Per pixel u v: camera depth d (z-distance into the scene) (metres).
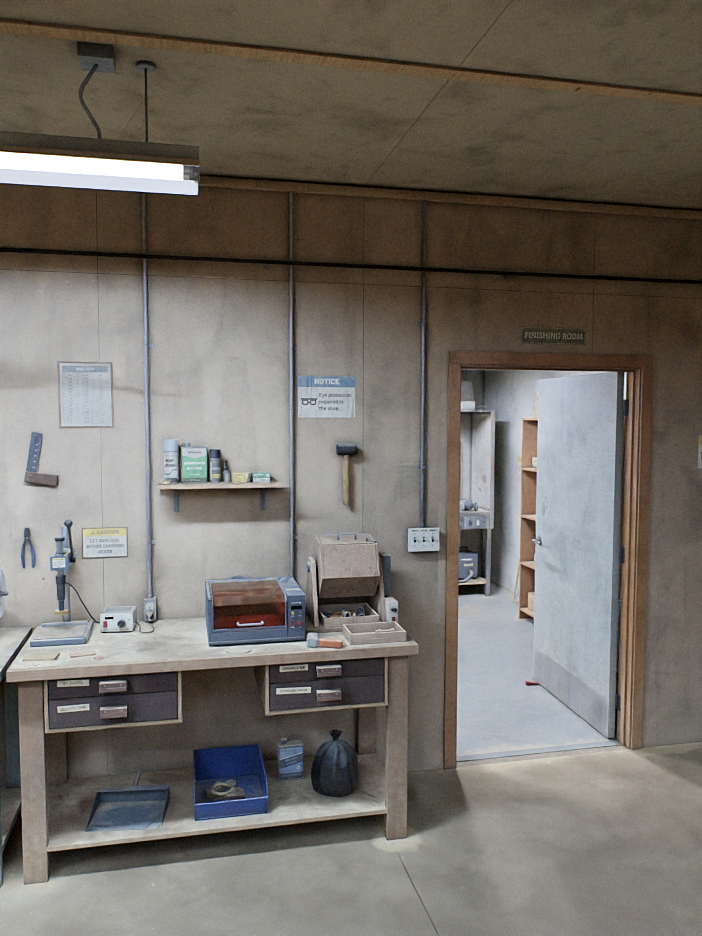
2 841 2.928
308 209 3.516
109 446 3.392
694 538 4.079
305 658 3.012
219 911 2.729
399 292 3.636
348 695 3.086
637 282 3.906
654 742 4.108
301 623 3.129
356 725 3.731
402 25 2.098
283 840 3.190
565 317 3.832
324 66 2.345
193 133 2.902
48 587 3.375
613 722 4.191
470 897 2.812
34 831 2.873
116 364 3.376
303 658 3.011
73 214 3.297
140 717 2.910
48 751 3.372
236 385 3.497
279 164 3.257
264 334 3.510
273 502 3.570
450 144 3.013
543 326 3.809
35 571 3.359
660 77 2.413
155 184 2.476
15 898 2.797
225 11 2.027
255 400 3.520
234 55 2.250
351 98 2.580
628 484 4.034
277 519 3.579
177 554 3.489
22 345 3.286
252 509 3.550
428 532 3.701
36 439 3.312
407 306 3.649
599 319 3.873
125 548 3.433
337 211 3.546
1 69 2.367
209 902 2.780
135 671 2.871
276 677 3.016
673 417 4.003
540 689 4.973
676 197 3.727
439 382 3.709
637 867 3.001
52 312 3.304
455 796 3.565
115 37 2.143
